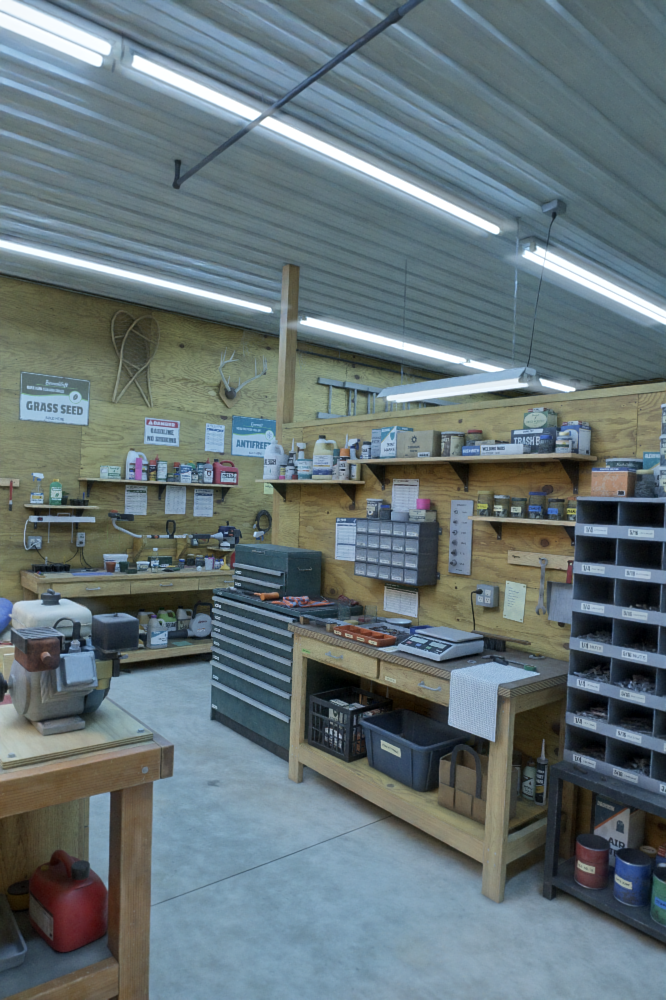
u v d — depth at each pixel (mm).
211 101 2740
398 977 2155
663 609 2428
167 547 6415
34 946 1724
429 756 3061
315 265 4952
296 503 4728
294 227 4261
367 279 5222
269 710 4000
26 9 2231
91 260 4889
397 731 3543
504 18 2300
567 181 3483
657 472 2574
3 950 1694
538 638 3158
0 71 2699
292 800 3446
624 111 2823
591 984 2139
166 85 2677
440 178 3521
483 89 2699
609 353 7304
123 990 1689
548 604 3050
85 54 2459
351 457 4161
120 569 5723
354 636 3318
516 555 3244
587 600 2770
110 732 1735
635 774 2461
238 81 2719
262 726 4102
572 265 4513
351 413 7871
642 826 2692
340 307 6022
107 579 5443
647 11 2198
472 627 3471
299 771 3662
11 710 1865
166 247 4688
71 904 1712
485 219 3915
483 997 2072
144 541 6009
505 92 2740
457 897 2627
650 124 2907
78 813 2076
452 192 3680
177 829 3086
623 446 2851
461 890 2677
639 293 5175
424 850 2988
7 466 5458
